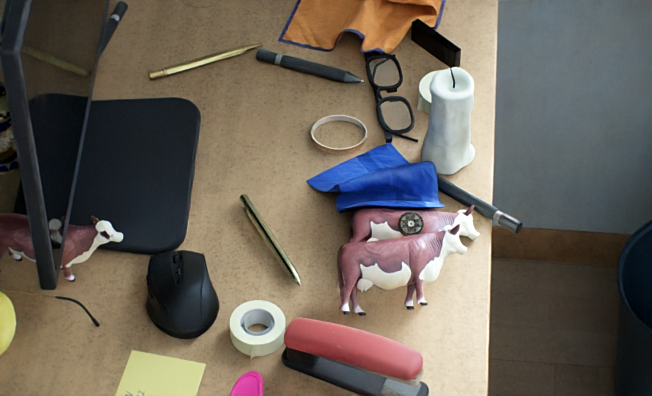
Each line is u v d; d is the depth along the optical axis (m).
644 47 2.539
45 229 1.659
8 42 1.505
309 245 1.912
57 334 1.835
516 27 2.533
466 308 1.856
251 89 2.065
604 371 2.721
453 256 1.901
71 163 1.776
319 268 1.891
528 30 2.535
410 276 1.837
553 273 2.847
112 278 1.883
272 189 1.964
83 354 1.818
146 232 1.906
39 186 1.619
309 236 1.920
